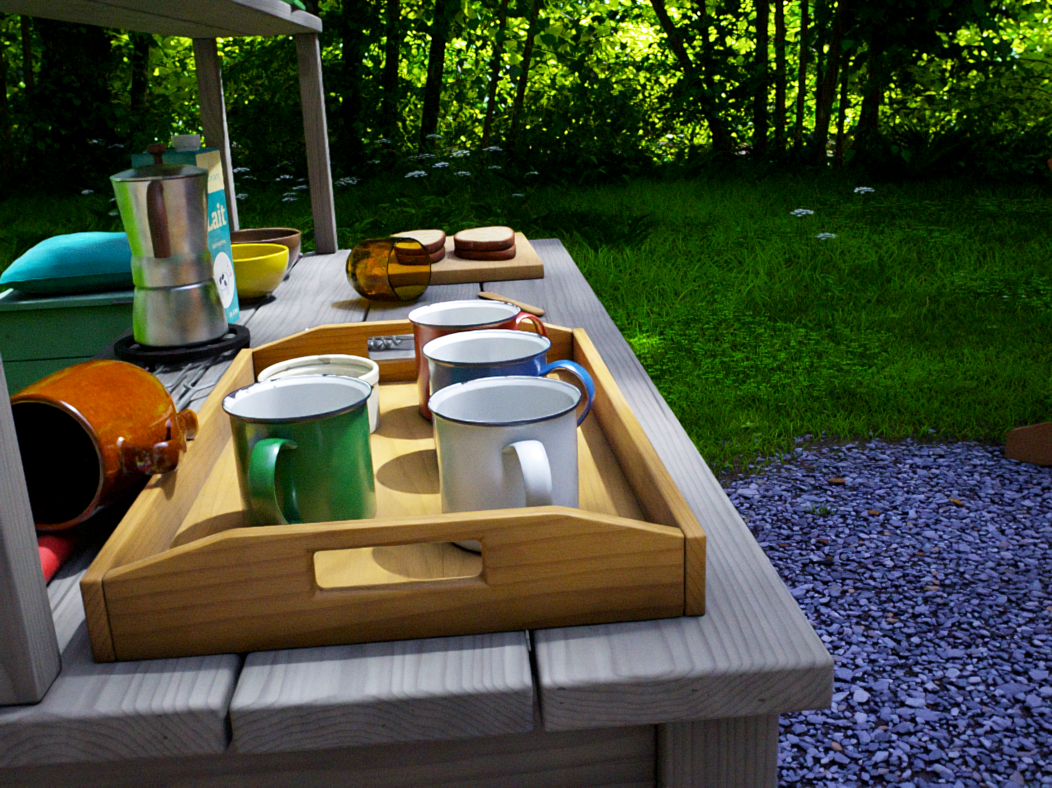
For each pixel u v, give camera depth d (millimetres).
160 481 606
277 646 504
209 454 719
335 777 538
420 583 505
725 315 4517
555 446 563
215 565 489
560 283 1354
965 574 2203
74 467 683
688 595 515
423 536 494
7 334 2820
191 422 672
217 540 486
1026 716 1719
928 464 2780
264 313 1256
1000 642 1944
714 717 481
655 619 519
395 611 504
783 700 480
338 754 534
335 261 1598
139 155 1111
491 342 740
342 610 501
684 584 515
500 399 627
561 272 1428
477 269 1377
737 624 510
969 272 5195
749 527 2458
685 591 515
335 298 1324
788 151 9561
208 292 1043
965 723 1698
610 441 732
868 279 4851
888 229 6301
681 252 5606
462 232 1511
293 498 584
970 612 2052
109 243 2880
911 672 1865
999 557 2256
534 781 547
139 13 1015
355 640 506
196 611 495
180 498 636
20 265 2788
